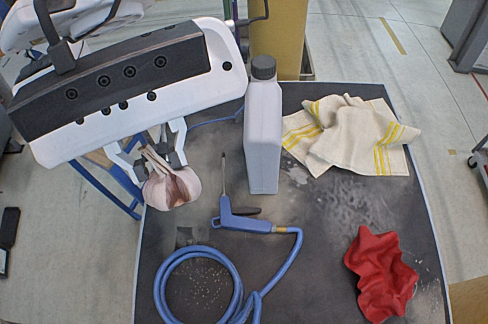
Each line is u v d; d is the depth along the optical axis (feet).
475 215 5.144
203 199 1.839
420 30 9.206
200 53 0.455
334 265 1.613
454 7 8.030
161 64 0.433
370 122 2.040
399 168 1.992
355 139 1.940
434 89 7.296
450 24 8.524
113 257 4.586
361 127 1.977
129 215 5.073
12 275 4.028
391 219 1.776
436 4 10.977
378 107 2.331
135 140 2.266
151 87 0.455
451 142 6.232
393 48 8.310
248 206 1.820
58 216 4.938
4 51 0.380
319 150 1.909
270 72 1.315
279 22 2.831
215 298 1.491
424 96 7.096
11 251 4.329
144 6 0.623
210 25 0.614
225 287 1.530
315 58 7.766
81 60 0.411
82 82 0.381
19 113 0.344
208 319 1.420
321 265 1.614
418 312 1.426
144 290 1.487
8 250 4.255
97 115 0.602
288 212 1.803
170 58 0.435
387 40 8.561
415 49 8.396
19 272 4.107
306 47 6.275
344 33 8.622
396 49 8.291
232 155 2.034
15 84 0.509
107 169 2.047
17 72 5.464
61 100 0.379
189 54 0.447
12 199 5.043
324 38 8.385
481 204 5.286
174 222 1.742
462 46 7.570
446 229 4.997
